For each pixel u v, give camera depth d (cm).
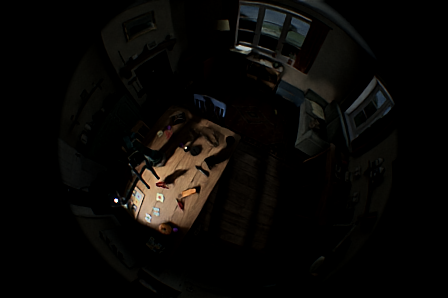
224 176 153.8
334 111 128.8
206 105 205.5
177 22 114.6
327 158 103.8
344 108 117.6
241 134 182.5
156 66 168.3
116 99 99.8
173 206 68.9
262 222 126.8
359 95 68.2
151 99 177.3
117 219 91.8
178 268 68.2
